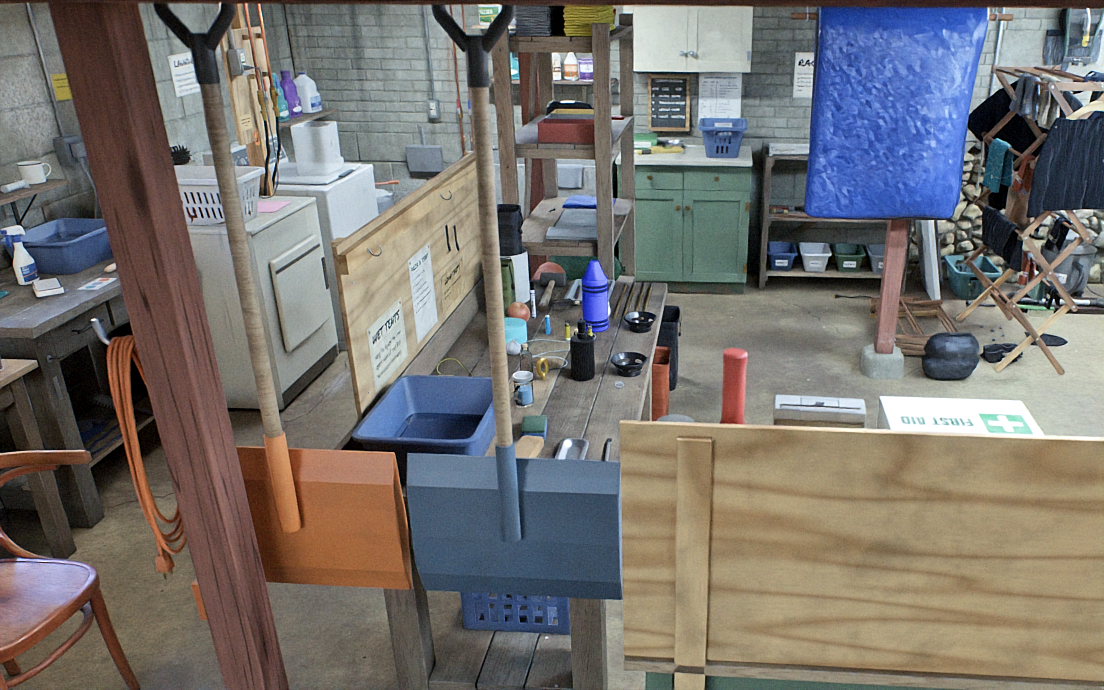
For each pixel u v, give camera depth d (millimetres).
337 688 2727
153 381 1606
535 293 3553
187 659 2840
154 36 4660
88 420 3864
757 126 6077
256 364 1731
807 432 1527
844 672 1719
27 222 3855
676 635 1710
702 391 4666
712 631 1719
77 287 3479
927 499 1563
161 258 1506
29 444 3121
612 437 2456
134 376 4593
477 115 1513
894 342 5036
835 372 4892
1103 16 5495
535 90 4388
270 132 4646
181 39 1505
